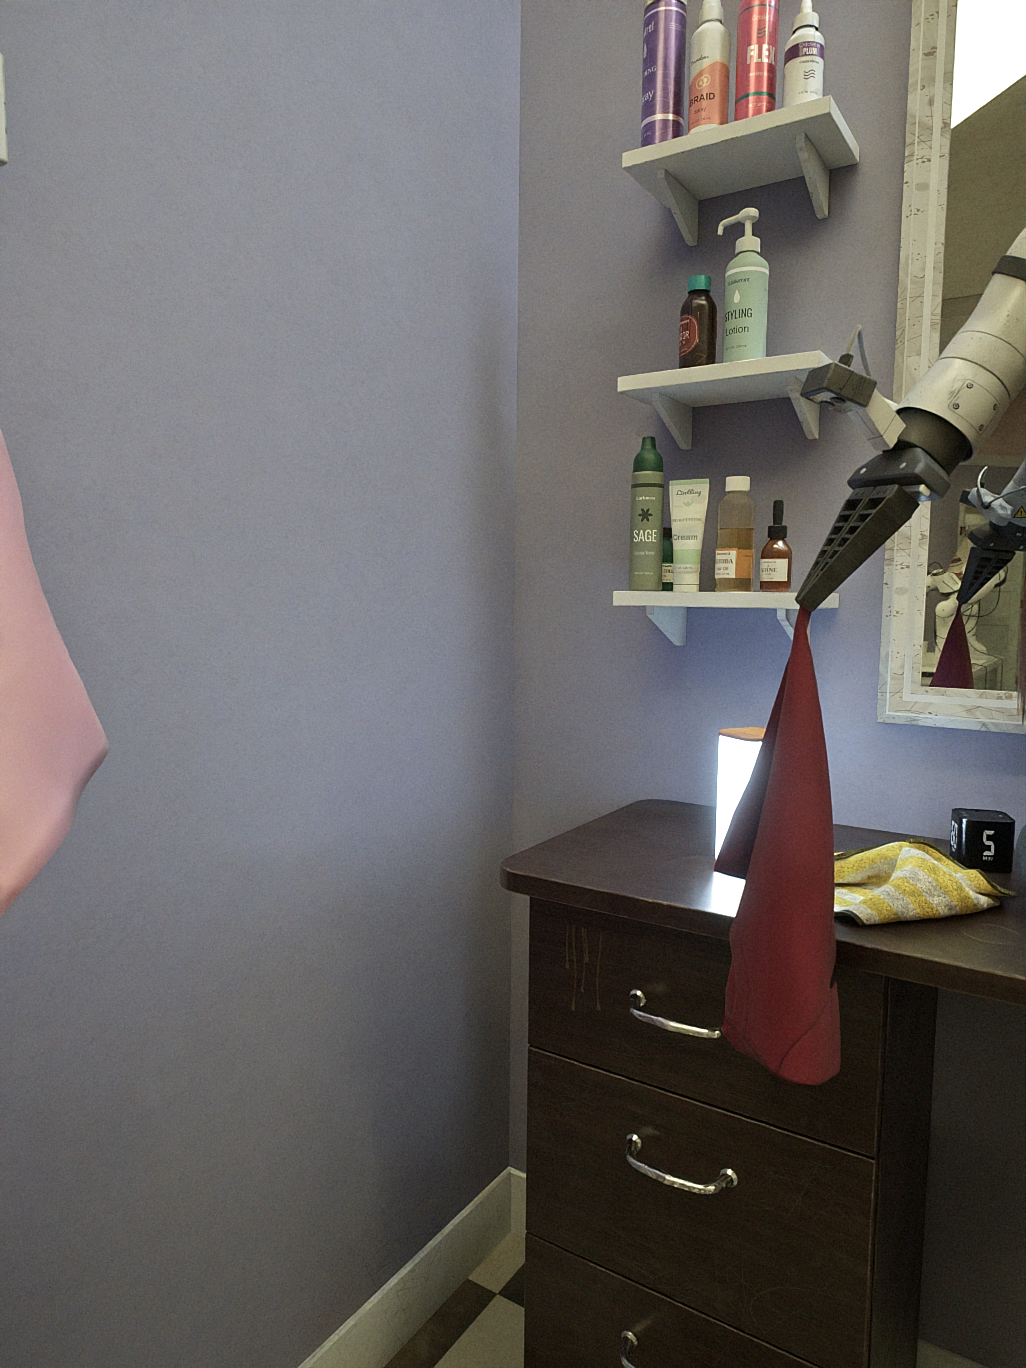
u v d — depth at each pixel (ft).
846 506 2.589
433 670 4.453
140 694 3.097
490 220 4.618
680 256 4.361
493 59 4.555
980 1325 3.993
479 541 4.711
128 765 3.076
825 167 3.905
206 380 3.242
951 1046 3.970
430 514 4.358
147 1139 3.232
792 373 3.686
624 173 4.484
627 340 4.543
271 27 3.387
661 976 3.228
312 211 3.612
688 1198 3.237
